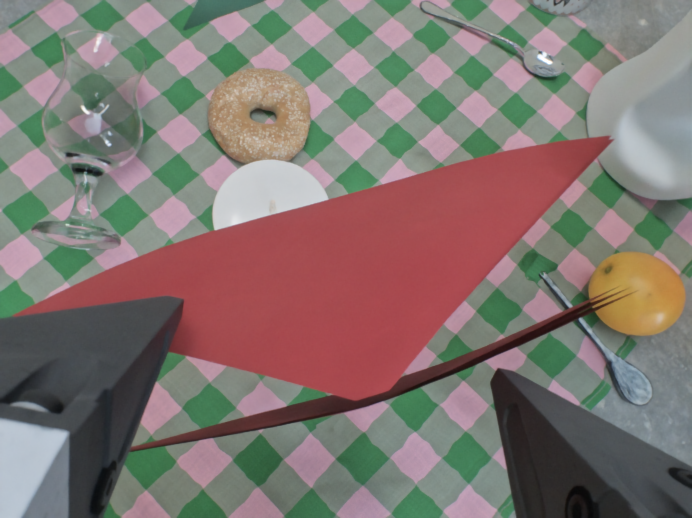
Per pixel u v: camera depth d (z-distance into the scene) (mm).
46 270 435
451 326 452
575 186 500
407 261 138
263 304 136
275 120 489
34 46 486
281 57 507
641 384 451
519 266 467
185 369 424
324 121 493
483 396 433
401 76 514
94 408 72
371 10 531
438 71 519
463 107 511
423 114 505
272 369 115
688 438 448
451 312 117
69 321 98
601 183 503
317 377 109
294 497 399
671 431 448
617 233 491
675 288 412
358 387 104
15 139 461
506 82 523
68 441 64
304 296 134
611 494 87
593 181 503
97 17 500
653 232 495
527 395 121
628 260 424
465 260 133
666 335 470
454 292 123
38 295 429
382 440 424
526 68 530
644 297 410
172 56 497
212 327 135
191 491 400
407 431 427
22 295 428
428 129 501
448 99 512
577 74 533
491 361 448
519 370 449
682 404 455
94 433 78
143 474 393
